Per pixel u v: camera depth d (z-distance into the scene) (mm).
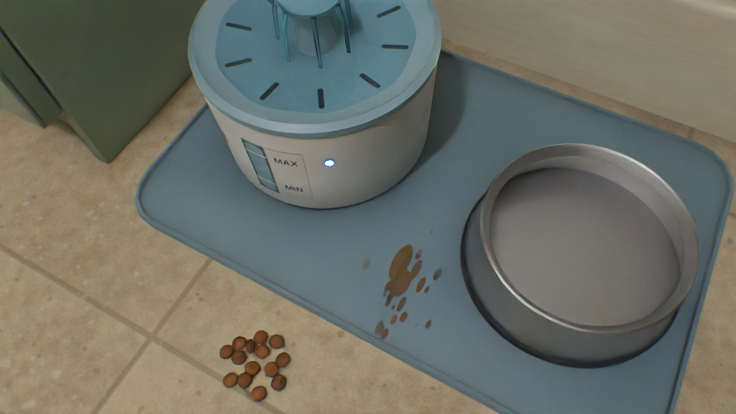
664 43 451
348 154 396
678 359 397
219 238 455
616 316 402
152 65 494
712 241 442
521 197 453
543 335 382
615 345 377
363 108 379
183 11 501
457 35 553
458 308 420
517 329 393
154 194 477
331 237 452
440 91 526
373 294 427
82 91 438
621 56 480
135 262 449
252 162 426
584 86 525
